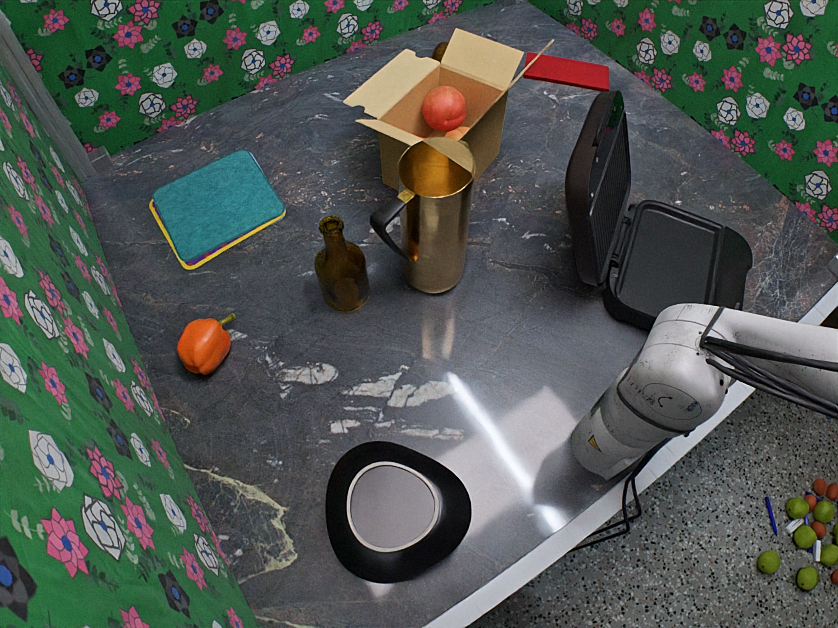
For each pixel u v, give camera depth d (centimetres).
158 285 90.2
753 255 91.3
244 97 116.3
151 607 39.2
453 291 88.3
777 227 94.8
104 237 96.2
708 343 44.3
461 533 63.8
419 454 69.6
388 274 90.3
